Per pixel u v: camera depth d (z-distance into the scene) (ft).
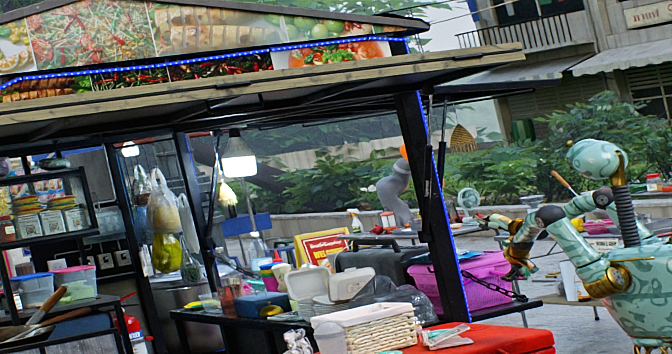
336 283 14.753
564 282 25.835
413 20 13.845
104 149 21.212
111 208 21.040
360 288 14.907
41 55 12.095
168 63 12.711
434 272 14.001
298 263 34.654
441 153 14.256
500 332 12.581
